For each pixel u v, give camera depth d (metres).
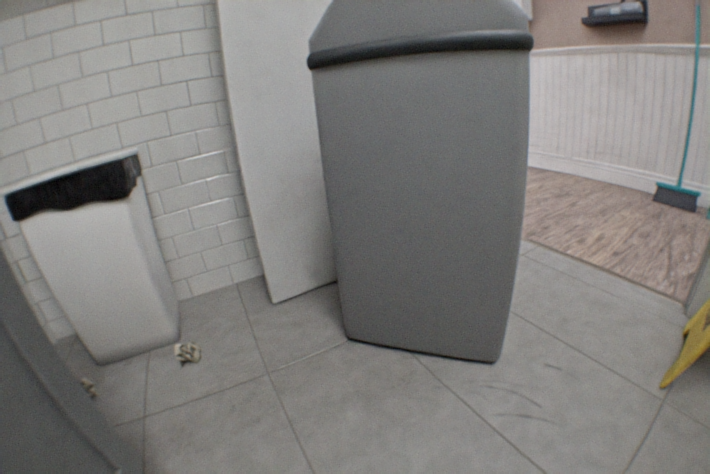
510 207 0.469
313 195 0.859
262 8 0.621
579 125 1.913
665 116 1.363
